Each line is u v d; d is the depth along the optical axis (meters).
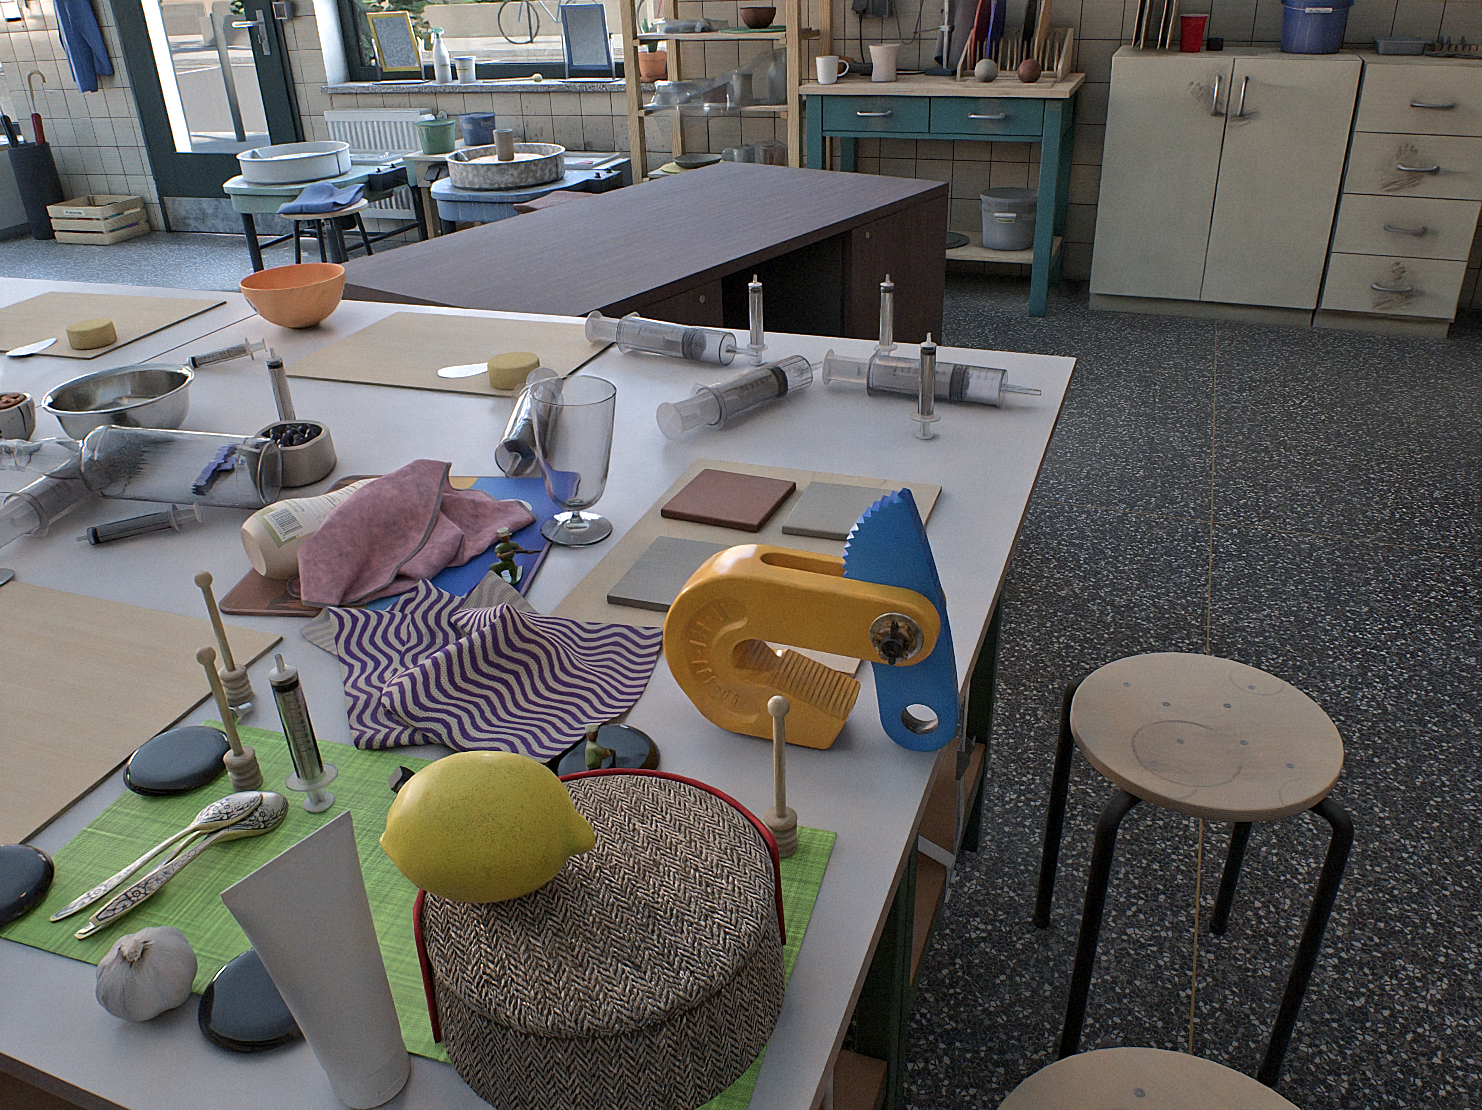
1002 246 4.270
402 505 1.011
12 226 6.311
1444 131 3.524
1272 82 3.639
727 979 0.521
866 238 2.414
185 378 1.359
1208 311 4.110
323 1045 0.513
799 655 0.792
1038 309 4.177
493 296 1.907
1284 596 2.406
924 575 0.704
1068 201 4.471
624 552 1.022
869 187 2.614
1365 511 2.737
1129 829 1.803
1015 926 1.637
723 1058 0.535
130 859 0.698
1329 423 3.226
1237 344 3.857
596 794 0.631
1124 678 1.380
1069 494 2.877
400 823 0.534
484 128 4.962
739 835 0.596
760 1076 0.552
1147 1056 0.913
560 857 0.543
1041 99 3.844
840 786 0.740
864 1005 1.175
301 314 1.656
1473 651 2.196
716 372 1.454
